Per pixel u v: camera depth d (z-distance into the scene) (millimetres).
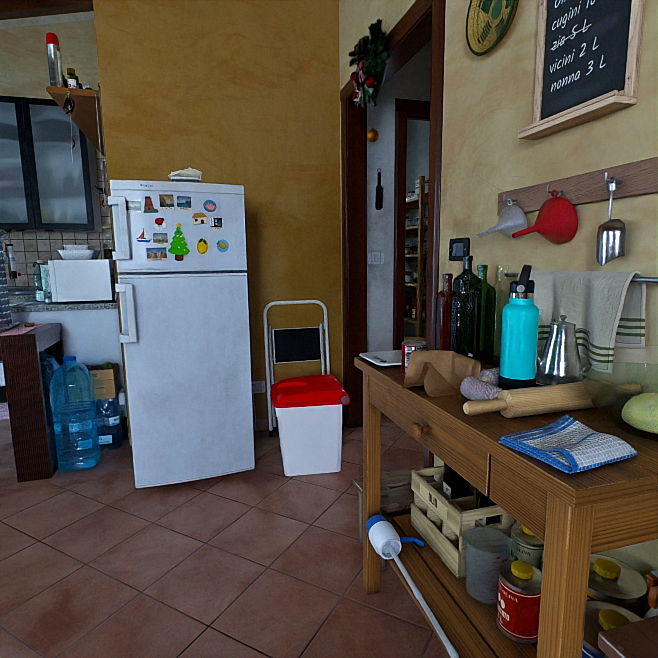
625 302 986
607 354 1005
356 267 2869
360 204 2817
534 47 1232
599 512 662
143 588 1556
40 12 3795
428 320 1855
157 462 2179
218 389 2226
